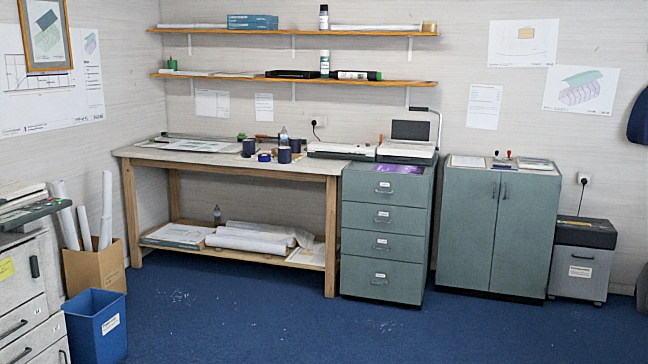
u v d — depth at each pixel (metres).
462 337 3.037
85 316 2.509
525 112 3.473
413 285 3.243
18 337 2.199
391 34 3.334
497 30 3.392
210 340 2.968
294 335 3.031
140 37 3.827
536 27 3.324
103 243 3.200
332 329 3.100
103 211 3.317
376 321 3.196
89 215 3.474
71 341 2.594
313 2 3.678
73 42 3.201
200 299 3.432
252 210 4.243
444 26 3.477
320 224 4.104
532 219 3.222
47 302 2.349
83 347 2.583
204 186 4.312
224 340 2.970
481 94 3.519
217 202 4.316
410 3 3.499
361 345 2.942
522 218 3.238
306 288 3.606
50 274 2.352
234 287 3.605
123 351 2.785
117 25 3.574
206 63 4.025
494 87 3.486
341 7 3.633
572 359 2.841
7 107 2.789
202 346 2.909
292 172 3.333
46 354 2.345
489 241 3.333
